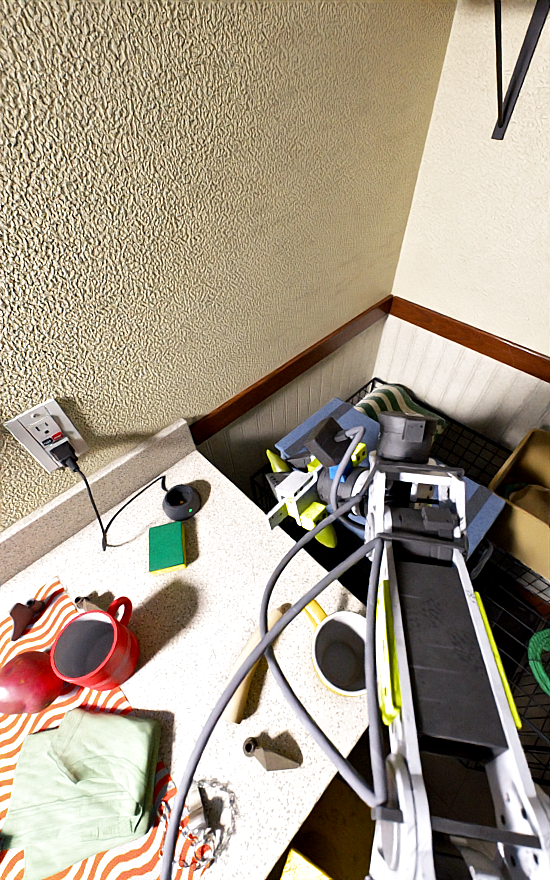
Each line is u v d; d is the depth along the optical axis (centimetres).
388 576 27.5
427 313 98.3
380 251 88.1
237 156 49.6
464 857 20.8
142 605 56.0
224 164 48.9
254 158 51.5
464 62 66.1
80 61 33.8
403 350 112.5
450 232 83.8
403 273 98.0
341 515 38.6
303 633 52.7
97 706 47.8
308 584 57.2
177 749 44.8
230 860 38.8
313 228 67.5
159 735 45.3
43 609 55.8
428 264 91.7
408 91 65.7
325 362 98.8
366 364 119.2
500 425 102.8
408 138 72.7
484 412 104.2
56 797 41.4
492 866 20.5
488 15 60.8
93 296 46.1
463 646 23.6
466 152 73.3
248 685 47.1
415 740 19.6
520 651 123.6
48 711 47.6
